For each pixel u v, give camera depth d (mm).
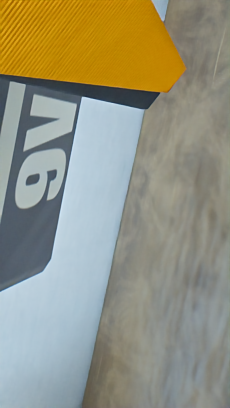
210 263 483
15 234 73
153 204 529
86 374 586
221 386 471
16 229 73
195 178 497
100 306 576
